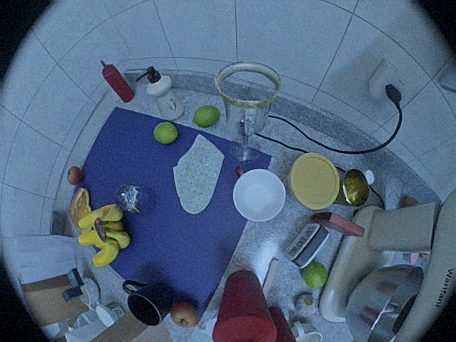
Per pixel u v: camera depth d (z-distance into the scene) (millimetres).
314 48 196
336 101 284
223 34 239
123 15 181
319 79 257
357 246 258
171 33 255
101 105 404
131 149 388
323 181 257
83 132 368
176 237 317
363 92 217
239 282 226
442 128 99
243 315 122
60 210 312
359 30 112
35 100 121
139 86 475
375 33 96
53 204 273
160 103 339
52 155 249
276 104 370
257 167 359
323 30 153
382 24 72
